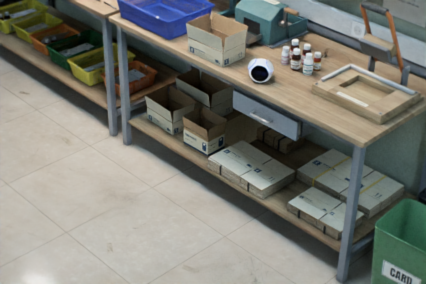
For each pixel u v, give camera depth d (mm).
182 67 5431
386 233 3524
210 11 4353
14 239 4172
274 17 4110
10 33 5891
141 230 4249
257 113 3880
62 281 3907
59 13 6203
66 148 4912
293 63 3941
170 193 4531
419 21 3854
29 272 3959
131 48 5690
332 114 3608
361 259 4066
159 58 5590
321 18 4267
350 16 4117
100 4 4644
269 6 4157
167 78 5314
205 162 4481
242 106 3944
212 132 4442
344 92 3679
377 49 3593
